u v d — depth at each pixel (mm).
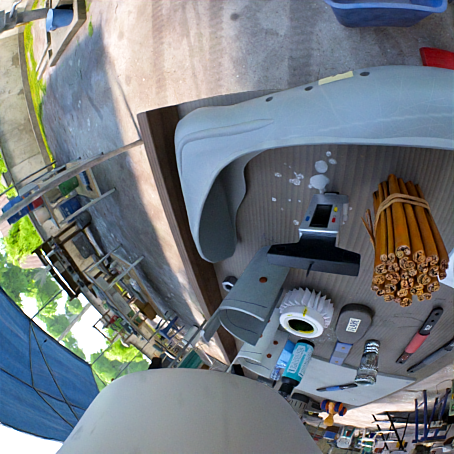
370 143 87
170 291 2982
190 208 211
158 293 3433
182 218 275
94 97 1437
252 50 710
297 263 122
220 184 249
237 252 314
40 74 1682
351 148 151
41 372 2150
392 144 79
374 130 82
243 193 236
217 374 56
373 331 250
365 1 314
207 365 5880
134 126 1388
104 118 1529
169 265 2417
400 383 270
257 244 281
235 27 663
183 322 3724
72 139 2146
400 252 82
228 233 282
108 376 14316
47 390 1963
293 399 622
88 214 3264
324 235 129
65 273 3609
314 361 383
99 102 1440
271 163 203
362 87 79
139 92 1167
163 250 2269
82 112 1675
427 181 121
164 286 3001
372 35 418
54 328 14710
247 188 238
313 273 256
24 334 2404
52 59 1288
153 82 1067
